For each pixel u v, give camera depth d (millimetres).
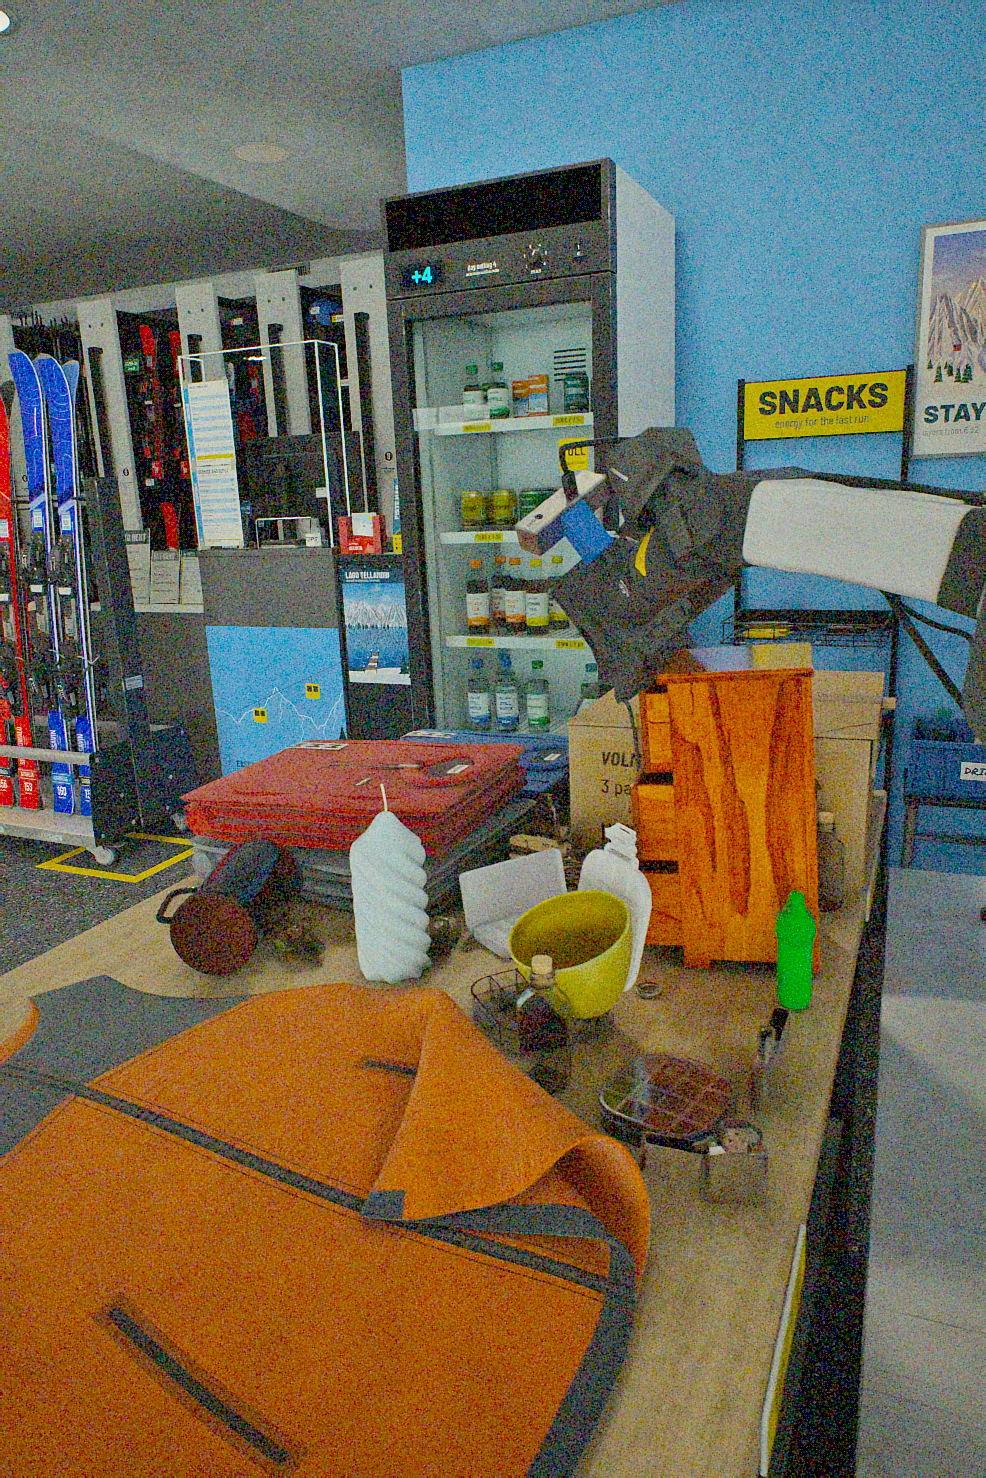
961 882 1192
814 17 2535
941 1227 647
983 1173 695
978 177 2475
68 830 3442
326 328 5135
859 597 2823
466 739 1555
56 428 3296
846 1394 1344
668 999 858
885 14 2473
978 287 2518
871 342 2658
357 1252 575
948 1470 489
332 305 5135
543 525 807
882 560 592
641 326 2513
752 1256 569
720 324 2800
